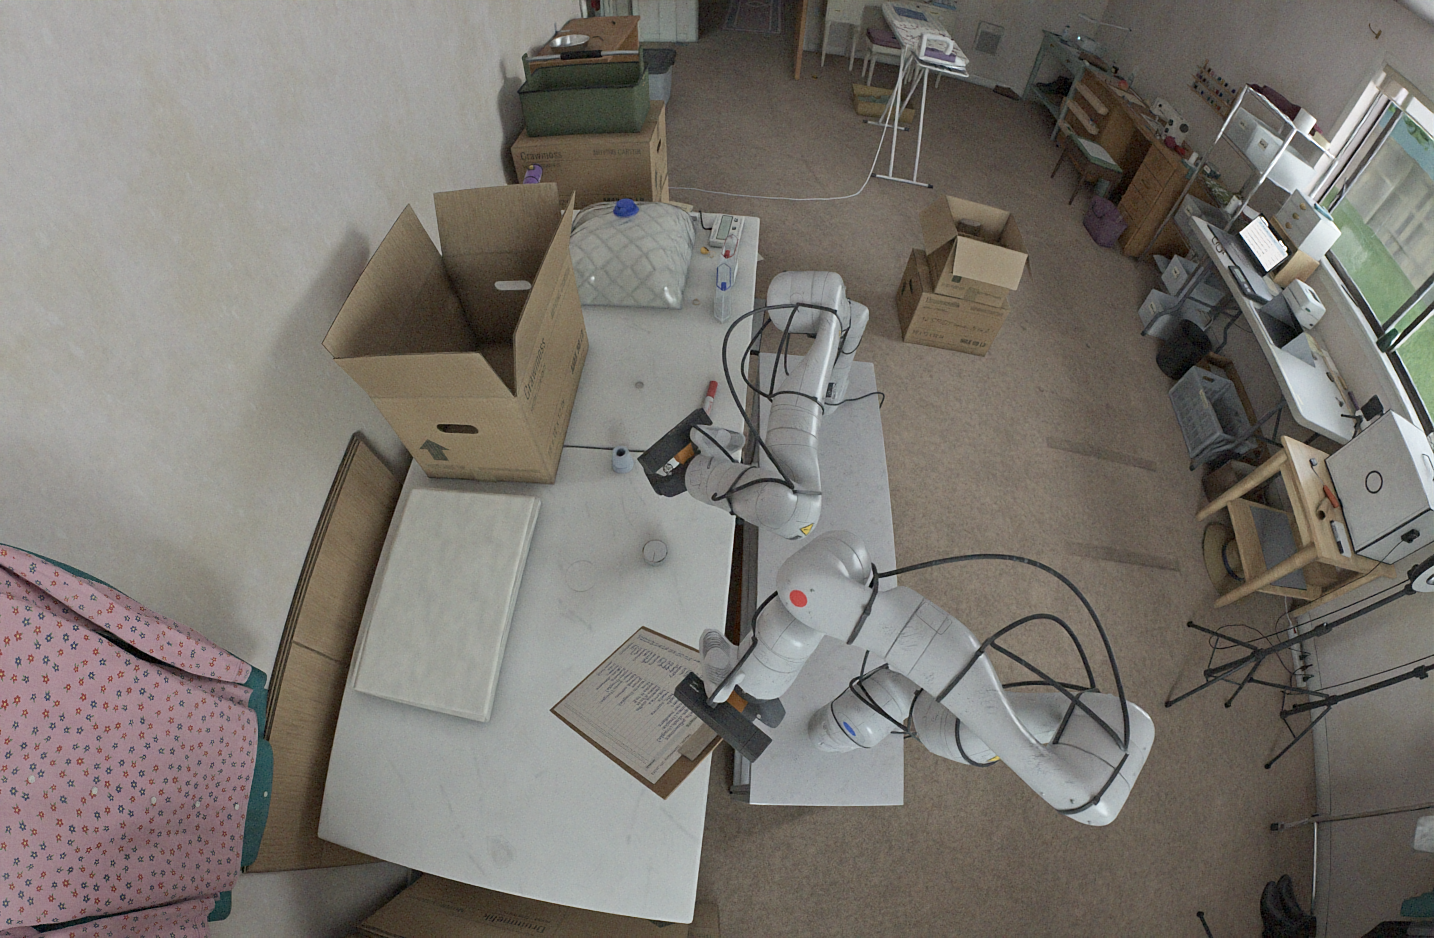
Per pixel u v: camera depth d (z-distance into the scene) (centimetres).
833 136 304.7
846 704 80.6
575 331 119.7
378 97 86.3
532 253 106.8
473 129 129.3
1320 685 160.0
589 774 97.3
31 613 33.2
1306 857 139.2
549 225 101.5
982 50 332.7
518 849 92.0
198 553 70.9
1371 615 134.5
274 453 87.0
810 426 70.3
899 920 148.6
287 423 89.2
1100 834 154.4
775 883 154.3
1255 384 209.7
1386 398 122.3
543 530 114.9
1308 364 146.8
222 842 63.1
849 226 263.1
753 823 161.2
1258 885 138.7
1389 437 103.9
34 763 33.0
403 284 96.4
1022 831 156.9
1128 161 274.6
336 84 72.9
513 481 118.5
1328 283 144.3
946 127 321.9
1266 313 156.2
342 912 110.5
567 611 108.5
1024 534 196.3
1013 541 195.2
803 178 281.2
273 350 81.3
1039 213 281.6
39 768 33.7
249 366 76.2
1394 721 113.8
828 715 90.4
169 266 53.5
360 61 76.1
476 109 127.0
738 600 187.0
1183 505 202.4
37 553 40.5
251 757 71.4
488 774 96.9
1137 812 156.1
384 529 122.7
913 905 150.1
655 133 151.8
